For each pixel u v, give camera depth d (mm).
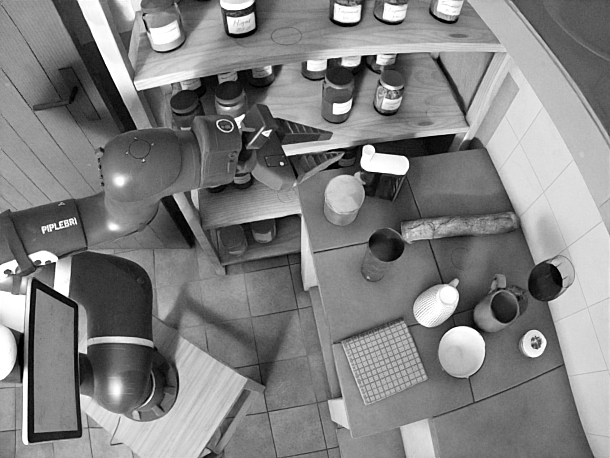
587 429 708
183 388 968
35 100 853
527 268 908
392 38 746
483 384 789
